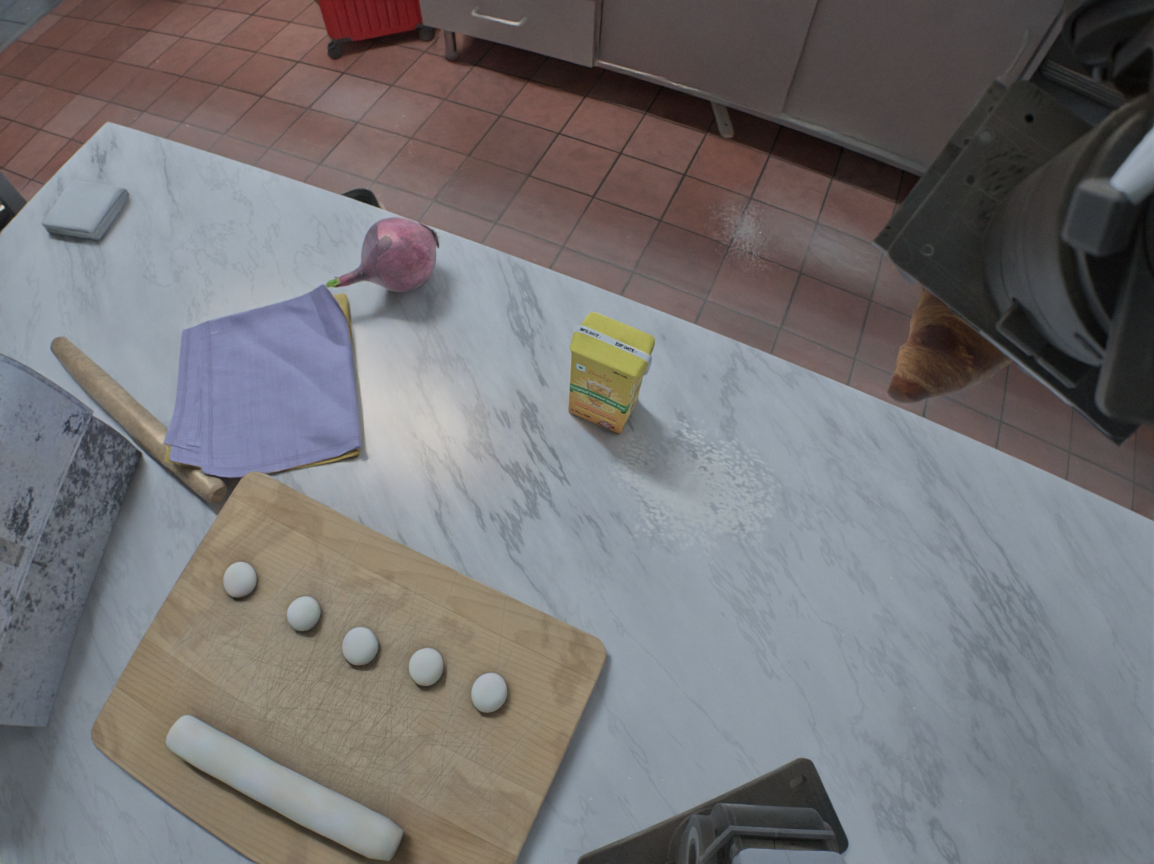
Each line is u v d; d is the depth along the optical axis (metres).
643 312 0.623
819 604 0.509
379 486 0.546
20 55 2.211
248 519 0.513
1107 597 0.509
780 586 0.515
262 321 0.603
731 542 0.530
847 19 1.428
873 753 0.461
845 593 0.513
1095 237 0.098
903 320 1.655
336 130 1.930
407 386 0.586
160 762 0.432
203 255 0.651
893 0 1.337
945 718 0.471
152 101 2.022
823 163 1.894
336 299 0.612
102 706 0.462
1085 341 0.121
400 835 0.407
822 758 0.460
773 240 1.758
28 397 0.418
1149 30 0.097
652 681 0.484
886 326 1.645
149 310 0.621
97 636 0.486
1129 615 0.502
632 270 1.705
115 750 0.433
